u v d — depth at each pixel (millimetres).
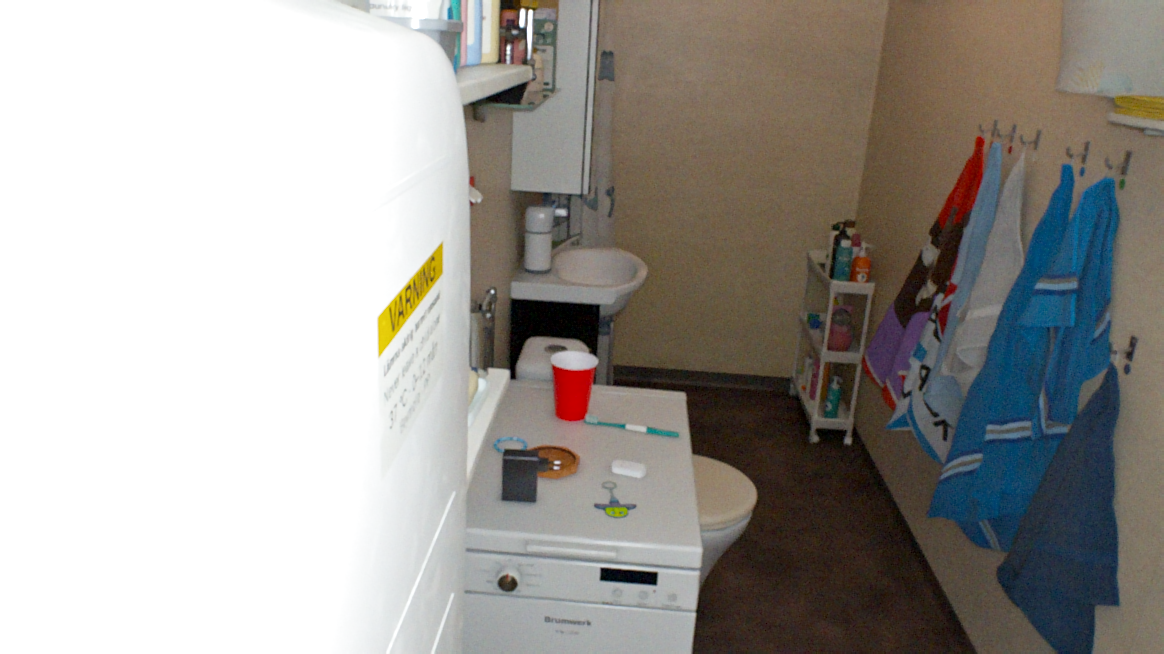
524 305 2499
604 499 1421
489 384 966
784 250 3925
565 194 2943
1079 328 1842
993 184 2315
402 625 393
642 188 3883
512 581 1316
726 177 3841
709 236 3930
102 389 214
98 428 216
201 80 227
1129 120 1479
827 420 3570
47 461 216
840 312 3491
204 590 229
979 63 2563
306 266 242
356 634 321
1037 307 1898
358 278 290
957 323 2415
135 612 229
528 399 1791
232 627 233
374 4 767
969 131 2603
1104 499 1706
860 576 2715
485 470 1494
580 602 1352
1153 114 1415
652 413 1756
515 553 1334
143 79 222
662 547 1302
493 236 2109
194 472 221
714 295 4015
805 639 2413
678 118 3775
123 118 217
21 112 211
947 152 2775
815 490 3230
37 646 229
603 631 1362
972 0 2653
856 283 3380
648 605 1337
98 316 212
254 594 233
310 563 264
